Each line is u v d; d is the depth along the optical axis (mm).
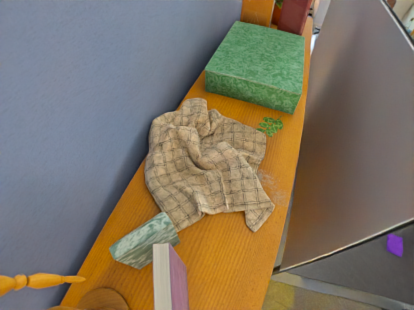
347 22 999
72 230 346
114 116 374
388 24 583
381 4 652
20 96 198
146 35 376
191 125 493
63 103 258
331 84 1114
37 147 239
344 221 613
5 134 194
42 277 171
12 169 212
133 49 357
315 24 2828
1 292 134
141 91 430
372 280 1042
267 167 489
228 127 526
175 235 343
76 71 260
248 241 400
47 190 272
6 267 232
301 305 1610
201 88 630
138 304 333
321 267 1099
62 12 207
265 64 583
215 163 469
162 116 505
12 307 253
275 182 469
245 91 575
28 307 280
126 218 418
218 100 603
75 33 235
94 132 337
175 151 472
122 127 409
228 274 367
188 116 515
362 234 494
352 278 1055
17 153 214
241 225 417
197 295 346
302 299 1637
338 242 606
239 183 443
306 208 1021
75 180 325
